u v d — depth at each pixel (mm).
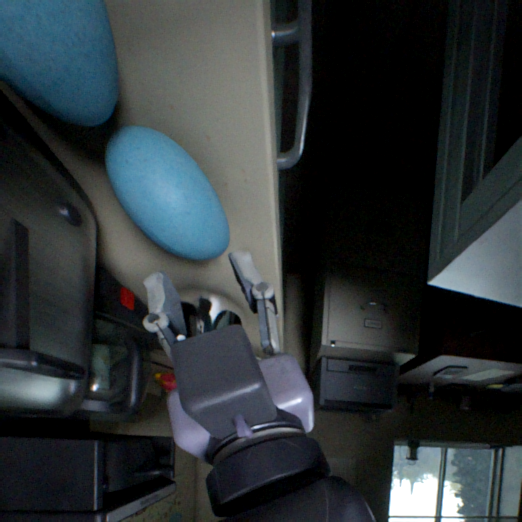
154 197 134
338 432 1615
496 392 1557
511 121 739
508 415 1786
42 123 140
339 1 550
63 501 264
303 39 172
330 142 818
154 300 113
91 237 183
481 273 240
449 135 239
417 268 992
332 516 56
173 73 117
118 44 109
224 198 180
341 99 711
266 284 115
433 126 761
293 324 1529
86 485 266
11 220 130
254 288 115
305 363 1555
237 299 321
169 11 100
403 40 599
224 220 169
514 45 597
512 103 699
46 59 81
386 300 983
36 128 143
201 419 60
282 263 927
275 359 86
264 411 68
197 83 120
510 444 1790
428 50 612
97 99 96
